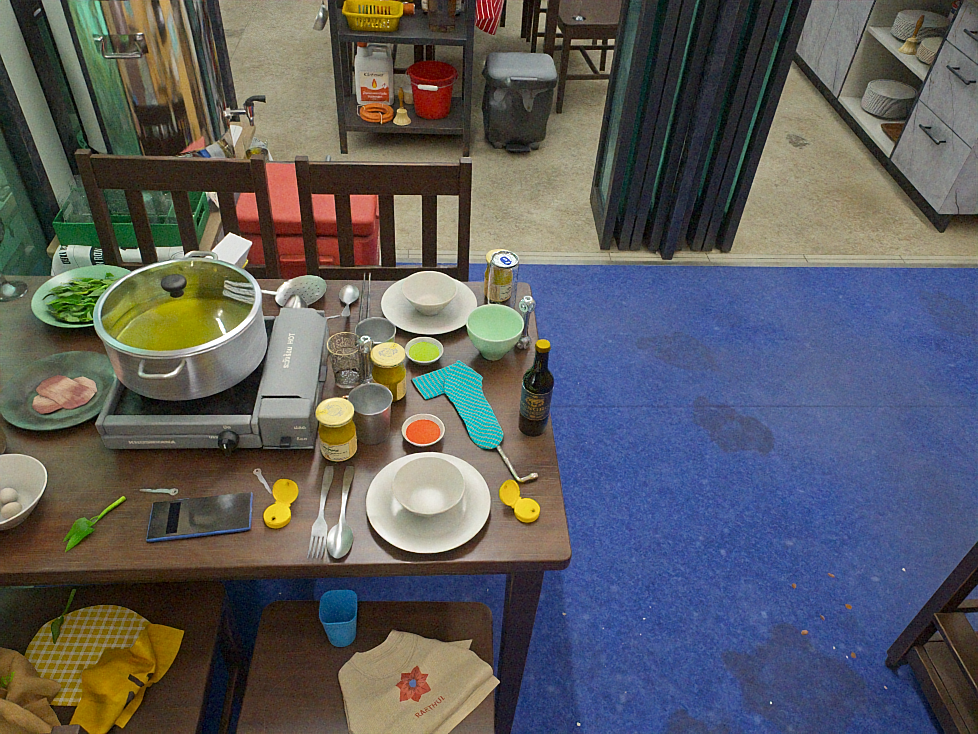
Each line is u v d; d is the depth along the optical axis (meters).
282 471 1.307
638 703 1.813
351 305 1.639
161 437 1.290
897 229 3.404
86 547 1.183
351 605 1.397
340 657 1.388
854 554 2.150
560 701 1.806
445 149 3.728
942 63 3.305
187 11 1.983
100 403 1.383
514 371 1.517
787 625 1.981
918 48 3.685
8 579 1.157
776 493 2.291
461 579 2.024
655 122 2.822
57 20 1.916
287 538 1.211
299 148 3.656
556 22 3.704
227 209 1.883
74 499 1.245
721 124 2.856
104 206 1.864
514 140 3.685
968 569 1.621
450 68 3.621
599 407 2.511
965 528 2.237
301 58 4.410
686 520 2.201
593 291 2.964
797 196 3.572
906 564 2.136
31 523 1.209
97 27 1.897
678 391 2.585
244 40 4.547
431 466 1.272
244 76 4.193
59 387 1.406
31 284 1.632
